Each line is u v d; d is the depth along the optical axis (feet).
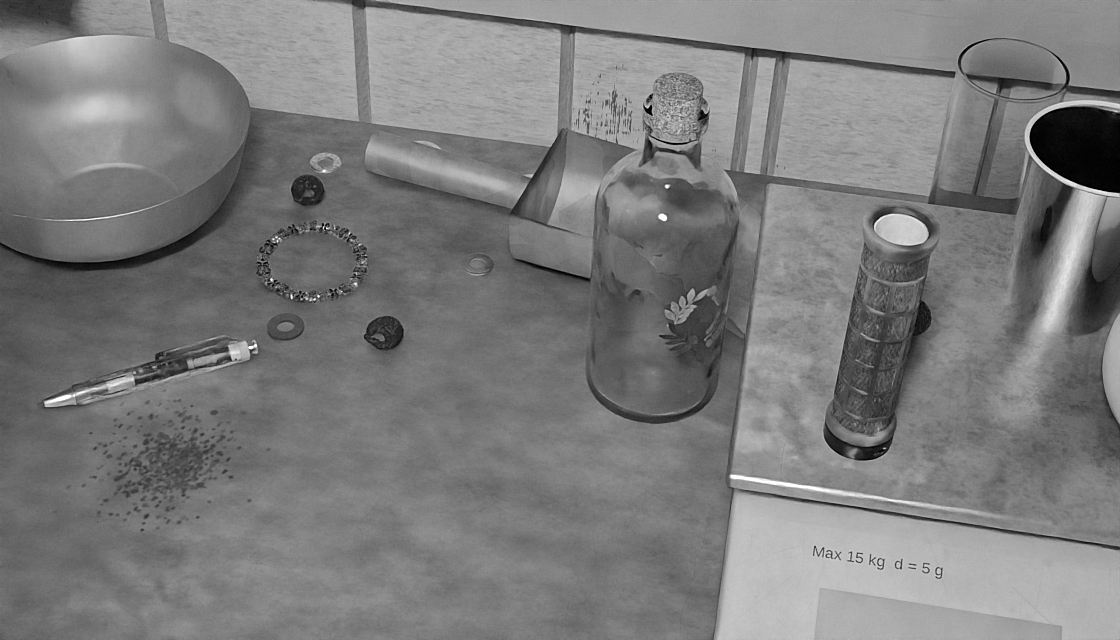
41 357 3.286
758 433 2.723
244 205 3.643
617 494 3.075
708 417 3.225
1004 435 2.738
